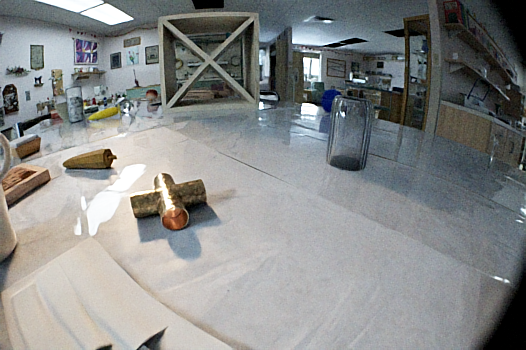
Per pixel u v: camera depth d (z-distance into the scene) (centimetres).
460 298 6.7
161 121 64.3
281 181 25.1
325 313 9.7
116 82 418.6
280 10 337.4
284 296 11.2
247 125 54.5
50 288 8.8
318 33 495.1
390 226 15.8
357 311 9.3
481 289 6.0
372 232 15.5
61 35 230.6
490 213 13.0
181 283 12.2
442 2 87.1
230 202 21.4
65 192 22.6
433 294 8.3
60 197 21.3
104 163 28.5
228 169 29.0
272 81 597.8
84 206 19.9
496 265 6.7
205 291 11.7
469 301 6.0
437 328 5.9
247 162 30.7
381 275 11.3
